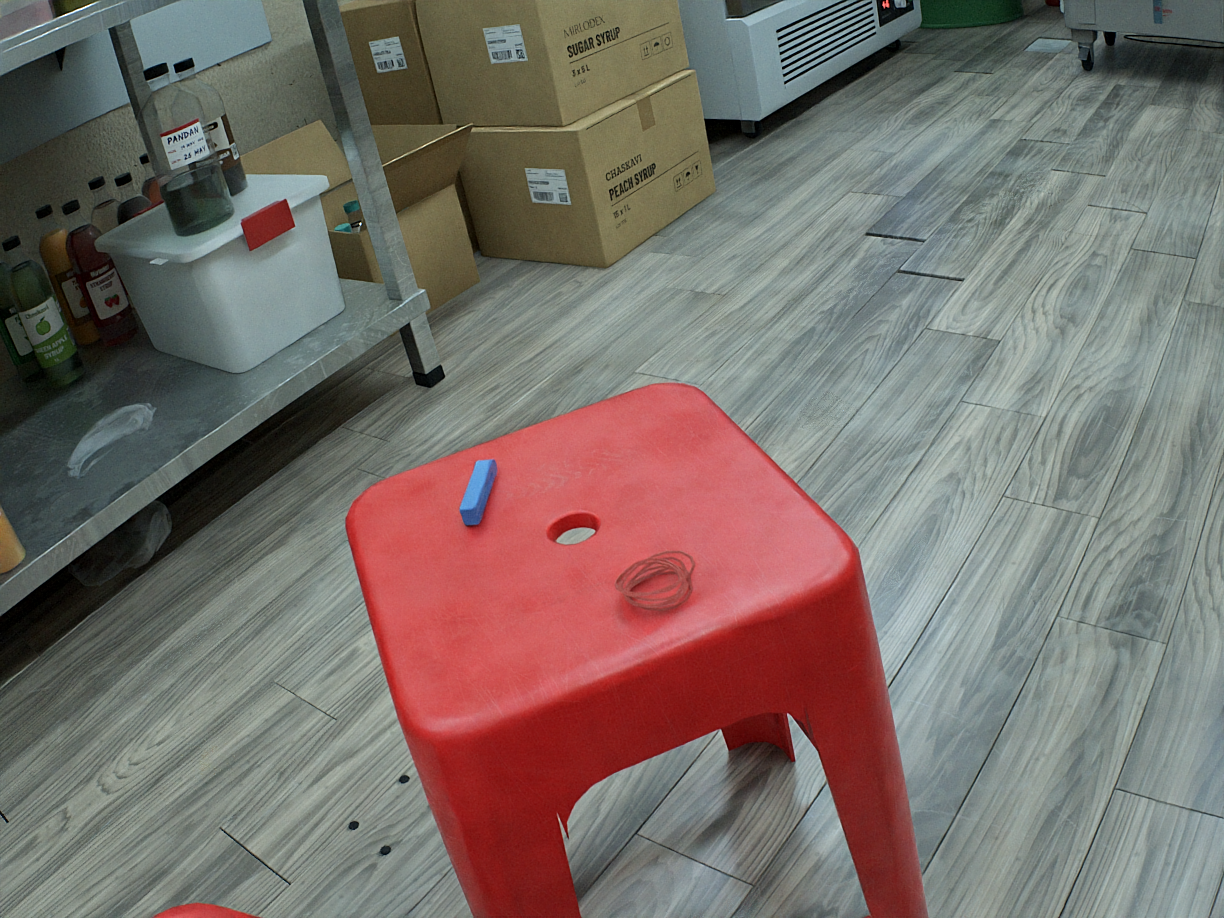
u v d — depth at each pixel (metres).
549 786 0.501
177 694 1.196
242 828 0.996
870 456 1.365
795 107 2.831
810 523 0.558
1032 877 0.791
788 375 1.581
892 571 1.167
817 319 1.718
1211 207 1.847
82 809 1.040
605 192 2.006
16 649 1.327
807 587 0.516
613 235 2.051
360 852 0.952
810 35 2.612
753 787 0.947
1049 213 1.934
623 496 0.615
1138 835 0.795
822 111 2.759
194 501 1.592
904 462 1.339
